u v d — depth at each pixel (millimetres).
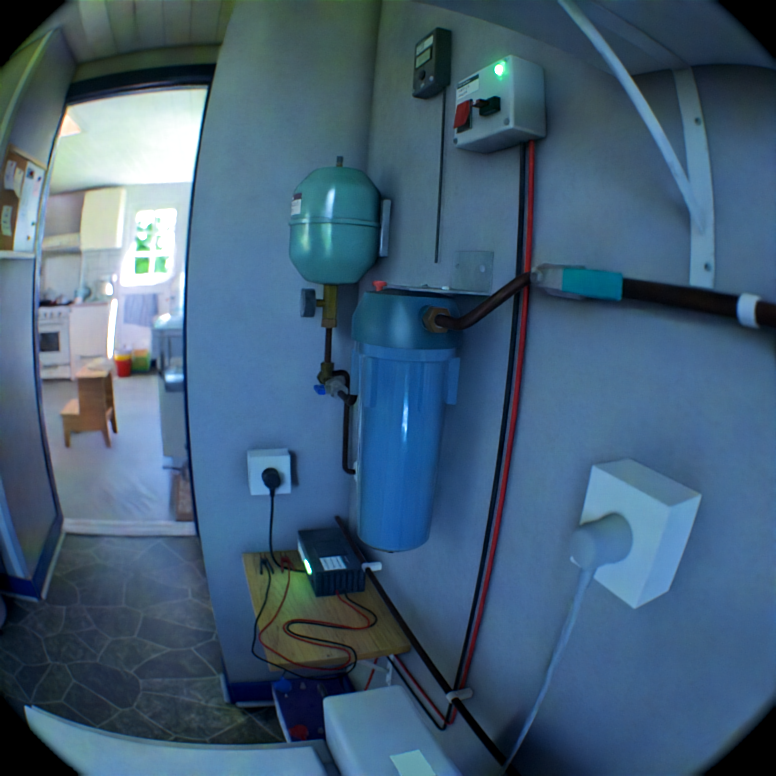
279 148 869
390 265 828
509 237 503
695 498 277
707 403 280
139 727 872
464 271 591
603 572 319
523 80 399
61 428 3090
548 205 436
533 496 475
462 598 609
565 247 420
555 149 414
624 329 358
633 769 259
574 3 200
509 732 473
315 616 831
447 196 628
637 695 299
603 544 286
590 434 399
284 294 944
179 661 1230
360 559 921
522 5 226
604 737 319
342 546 987
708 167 249
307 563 942
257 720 1052
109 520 2008
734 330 254
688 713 232
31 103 979
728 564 246
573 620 316
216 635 1407
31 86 893
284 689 1008
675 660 271
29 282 1492
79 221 4629
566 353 428
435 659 682
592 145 365
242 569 1038
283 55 813
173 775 268
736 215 238
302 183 766
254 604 842
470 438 595
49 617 1193
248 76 803
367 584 952
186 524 2097
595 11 202
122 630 1293
